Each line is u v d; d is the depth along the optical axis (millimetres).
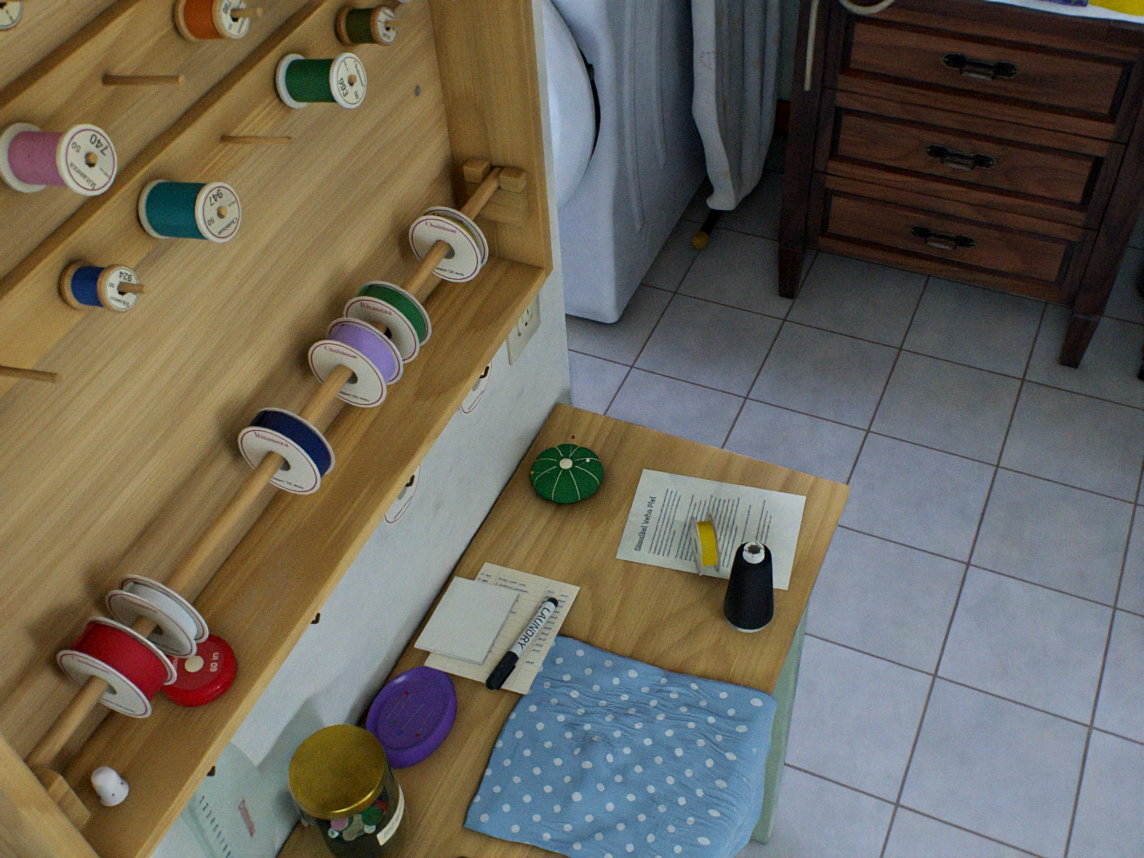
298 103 770
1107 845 1895
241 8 650
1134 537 2270
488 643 1205
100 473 730
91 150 569
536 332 1332
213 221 664
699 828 1087
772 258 2829
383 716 1164
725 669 1201
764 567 1159
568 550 1304
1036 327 2640
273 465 810
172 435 783
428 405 971
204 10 650
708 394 2557
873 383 2555
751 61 2672
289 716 1054
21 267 624
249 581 867
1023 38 2103
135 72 648
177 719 797
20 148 573
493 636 1212
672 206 2822
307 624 853
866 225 2505
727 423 2501
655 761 1134
